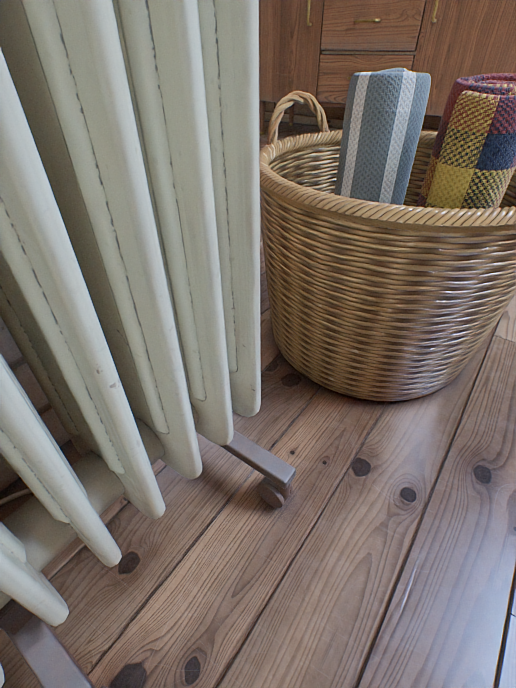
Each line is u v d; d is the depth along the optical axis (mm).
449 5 1272
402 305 404
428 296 393
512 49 1237
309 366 543
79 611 347
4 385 156
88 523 235
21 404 166
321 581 363
